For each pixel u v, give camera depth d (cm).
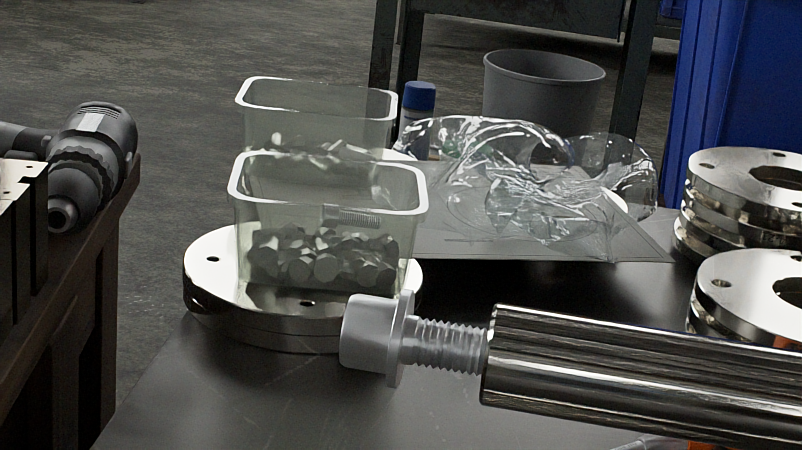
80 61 373.8
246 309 75.1
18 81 346.0
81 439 109.4
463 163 106.8
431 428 69.0
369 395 71.8
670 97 411.7
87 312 101.1
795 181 100.2
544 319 28.7
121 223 254.4
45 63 367.4
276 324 74.9
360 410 70.1
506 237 91.0
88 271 90.4
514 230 92.6
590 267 94.5
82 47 390.4
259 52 408.8
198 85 361.9
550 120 280.3
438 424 69.5
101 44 396.7
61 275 82.8
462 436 68.5
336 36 444.5
